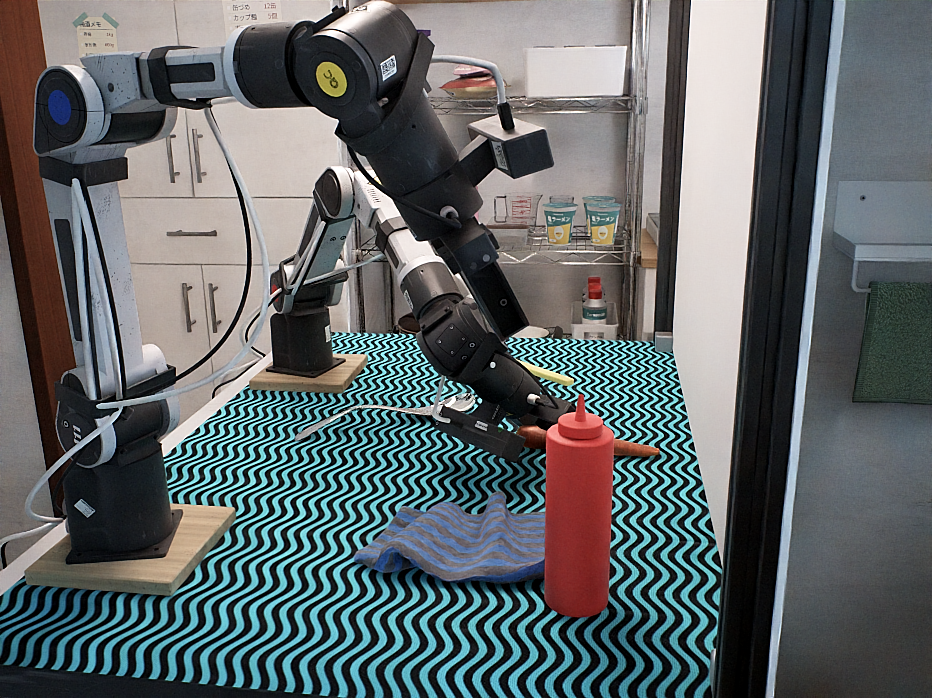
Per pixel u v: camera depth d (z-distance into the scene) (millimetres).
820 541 1198
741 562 567
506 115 598
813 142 487
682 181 1364
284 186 2278
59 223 746
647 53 2099
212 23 2181
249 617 748
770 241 506
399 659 690
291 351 1315
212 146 2272
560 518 718
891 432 1142
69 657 699
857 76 1024
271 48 591
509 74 2566
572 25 2506
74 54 2247
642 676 666
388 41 575
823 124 484
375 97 574
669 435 1110
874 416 1139
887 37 1008
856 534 1189
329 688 659
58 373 1299
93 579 786
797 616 1235
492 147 607
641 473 1005
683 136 1370
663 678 663
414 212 612
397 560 805
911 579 1198
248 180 2286
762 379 531
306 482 997
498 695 648
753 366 529
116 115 691
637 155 2168
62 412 782
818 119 483
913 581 1198
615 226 2312
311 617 746
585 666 678
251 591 786
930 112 1025
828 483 1173
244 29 613
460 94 2279
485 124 654
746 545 563
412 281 955
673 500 940
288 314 1301
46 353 1268
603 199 2418
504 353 944
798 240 504
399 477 1006
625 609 750
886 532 1183
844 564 1204
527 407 994
